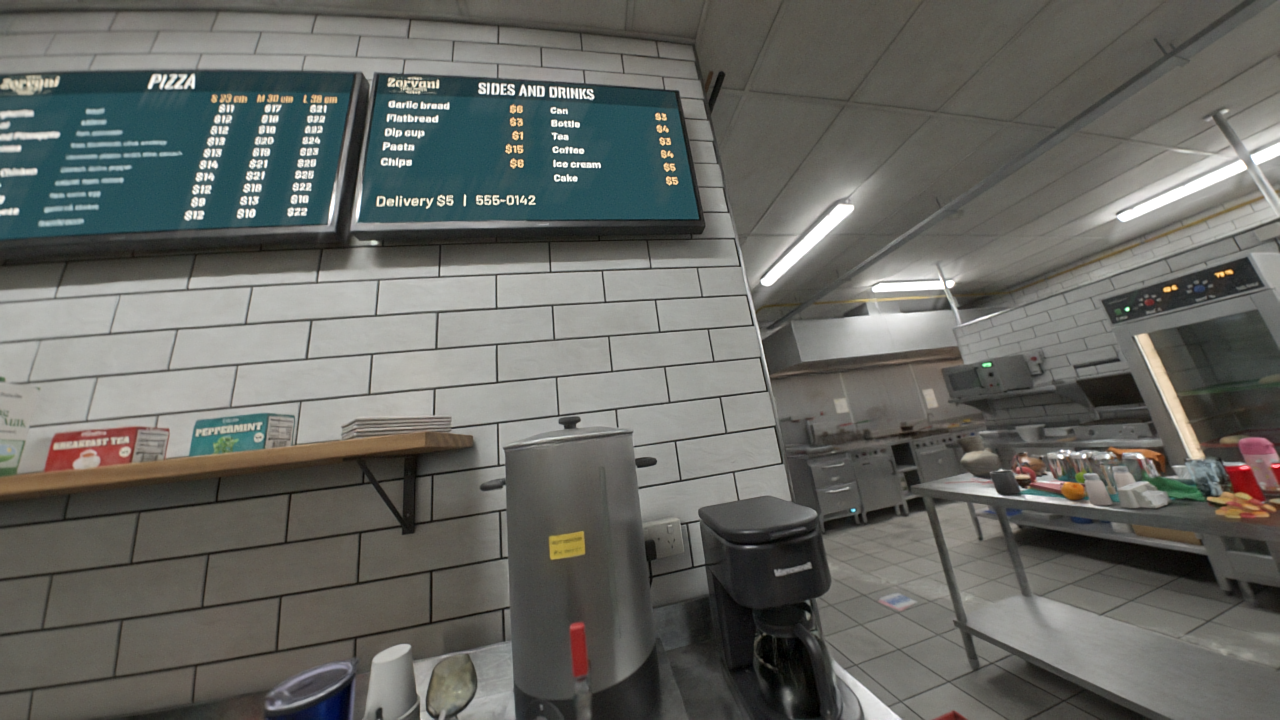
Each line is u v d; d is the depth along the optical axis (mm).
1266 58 1674
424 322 876
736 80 1546
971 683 1578
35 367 682
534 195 950
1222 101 1962
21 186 703
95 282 751
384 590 709
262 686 626
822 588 522
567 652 446
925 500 1871
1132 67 1683
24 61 851
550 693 436
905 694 1584
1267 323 1552
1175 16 1433
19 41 863
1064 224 3415
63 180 726
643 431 906
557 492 497
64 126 758
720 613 638
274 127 862
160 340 748
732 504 725
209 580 653
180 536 663
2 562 587
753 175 2175
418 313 882
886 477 4210
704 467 910
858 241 3214
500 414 851
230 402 747
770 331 5374
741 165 2076
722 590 646
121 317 744
